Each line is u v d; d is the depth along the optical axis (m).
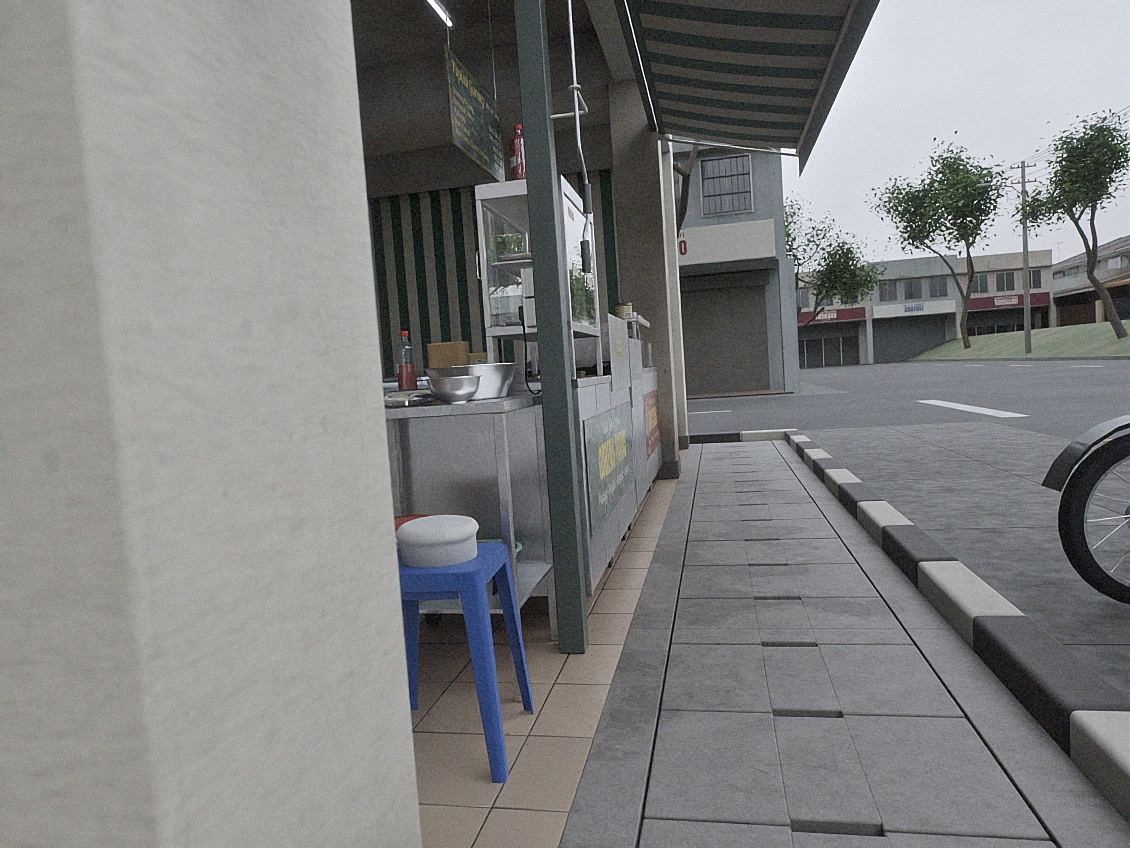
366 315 0.734
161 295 0.462
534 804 1.515
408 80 5.959
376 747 0.705
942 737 1.668
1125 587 2.325
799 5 3.252
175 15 0.488
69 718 0.449
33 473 0.441
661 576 3.101
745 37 3.636
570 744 1.750
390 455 2.504
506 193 2.465
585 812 1.476
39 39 0.417
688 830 1.398
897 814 1.402
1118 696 1.591
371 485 0.724
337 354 0.673
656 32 3.786
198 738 0.473
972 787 1.471
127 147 0.441
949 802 1.428
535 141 2.212
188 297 0.486
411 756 0.780
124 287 0.433
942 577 2.505
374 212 8.552
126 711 0.441
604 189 8.007
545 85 2.194
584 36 5.656
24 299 0.432
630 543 3.728
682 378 7.683
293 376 0.601
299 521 0.598
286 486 0.583
